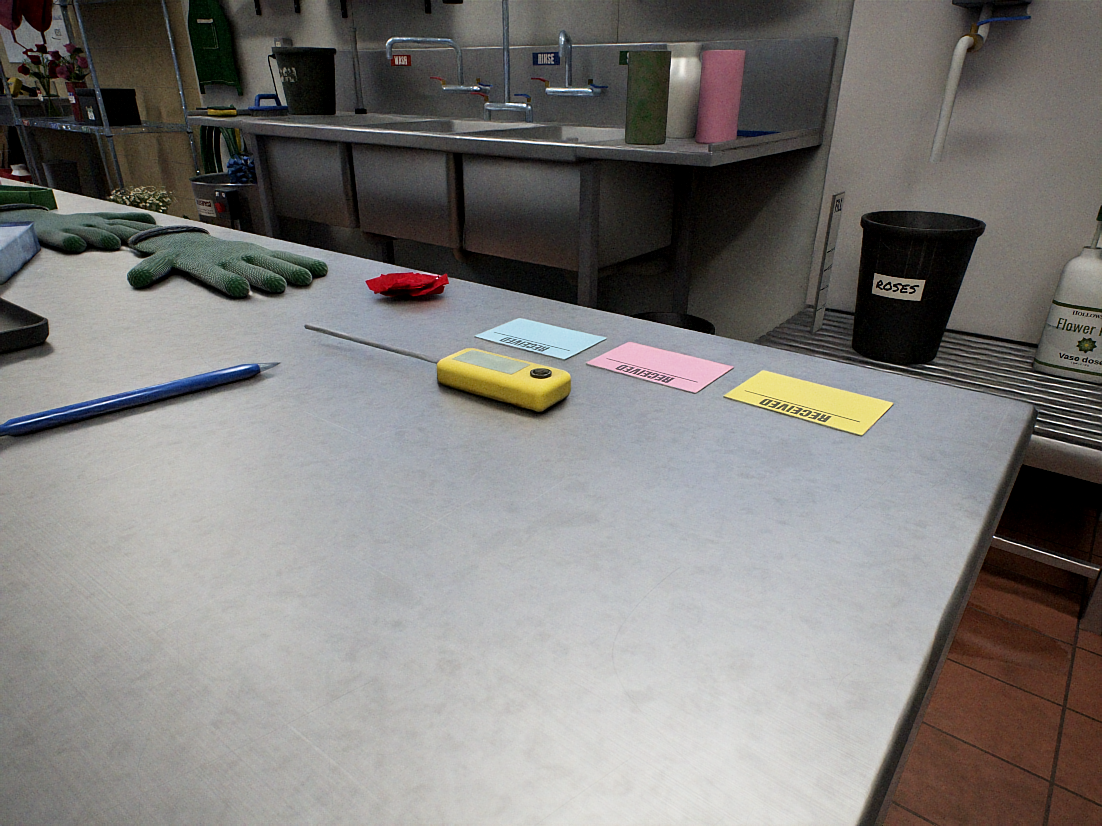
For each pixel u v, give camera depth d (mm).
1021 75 1746
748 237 2303
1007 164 1819
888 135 1955
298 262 637
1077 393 1618
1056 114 1731
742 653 223
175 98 4072
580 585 252
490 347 474
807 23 2001
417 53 2851
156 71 4097
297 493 308
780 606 243
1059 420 1492
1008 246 1874
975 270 1936
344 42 3115
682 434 359
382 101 3055
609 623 235
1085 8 1642
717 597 247
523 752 190
